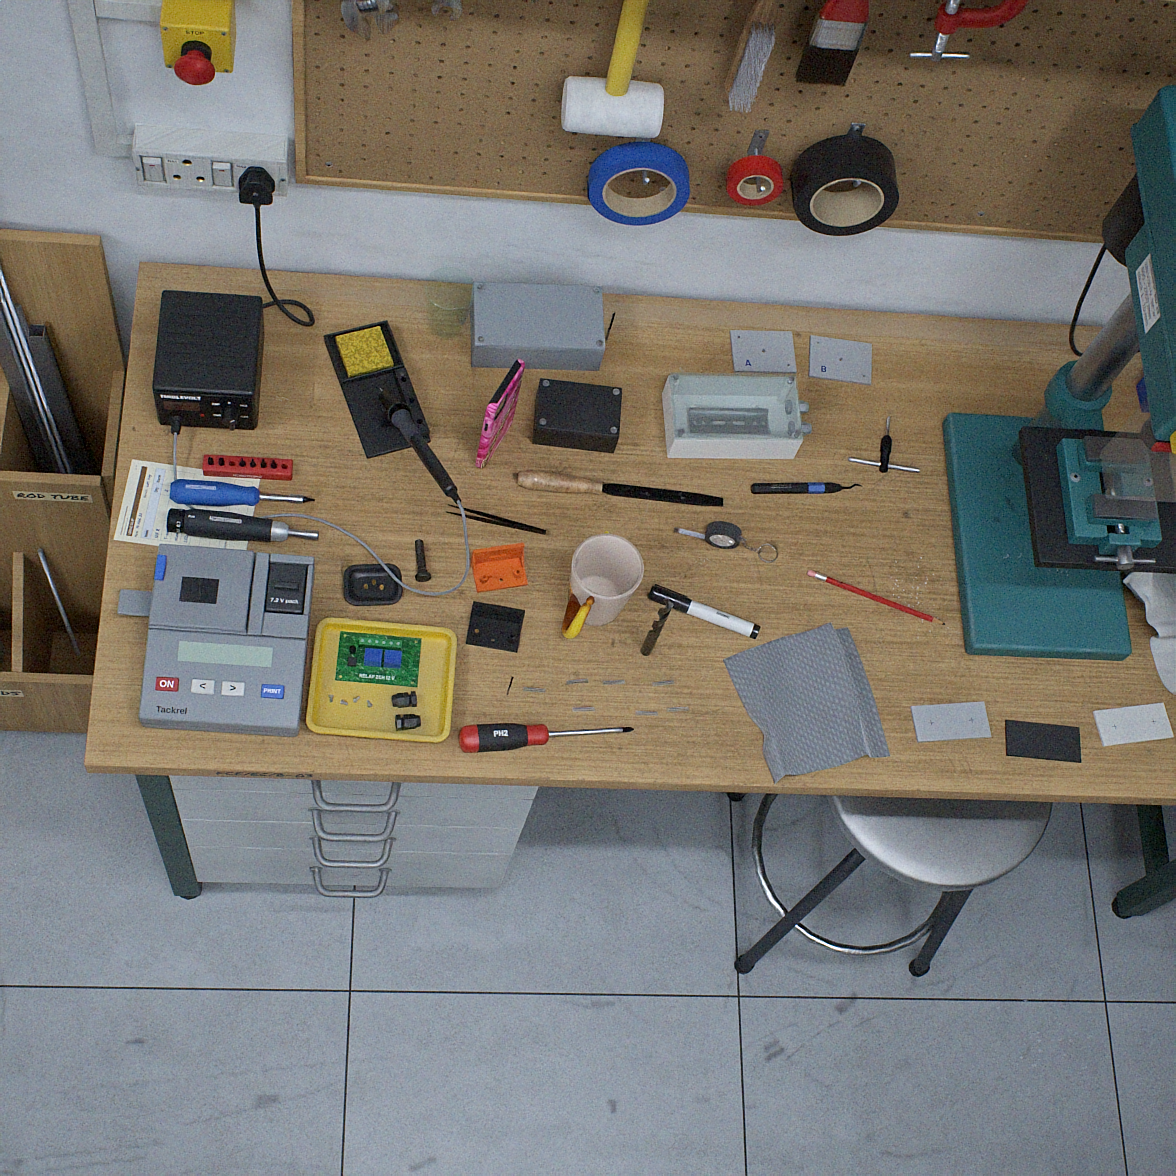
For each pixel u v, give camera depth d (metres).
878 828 2.277
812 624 2.102
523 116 1.924
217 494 2.030
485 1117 2.642
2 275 2.157
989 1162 2.721
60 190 2.062
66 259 2.140
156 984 2.652
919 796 2.058
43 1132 2.547
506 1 1.759
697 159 1.998
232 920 2.705
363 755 1.960
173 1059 2.612
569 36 1.807
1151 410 1.767
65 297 2.218
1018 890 2.905
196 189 2.001
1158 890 2.749
